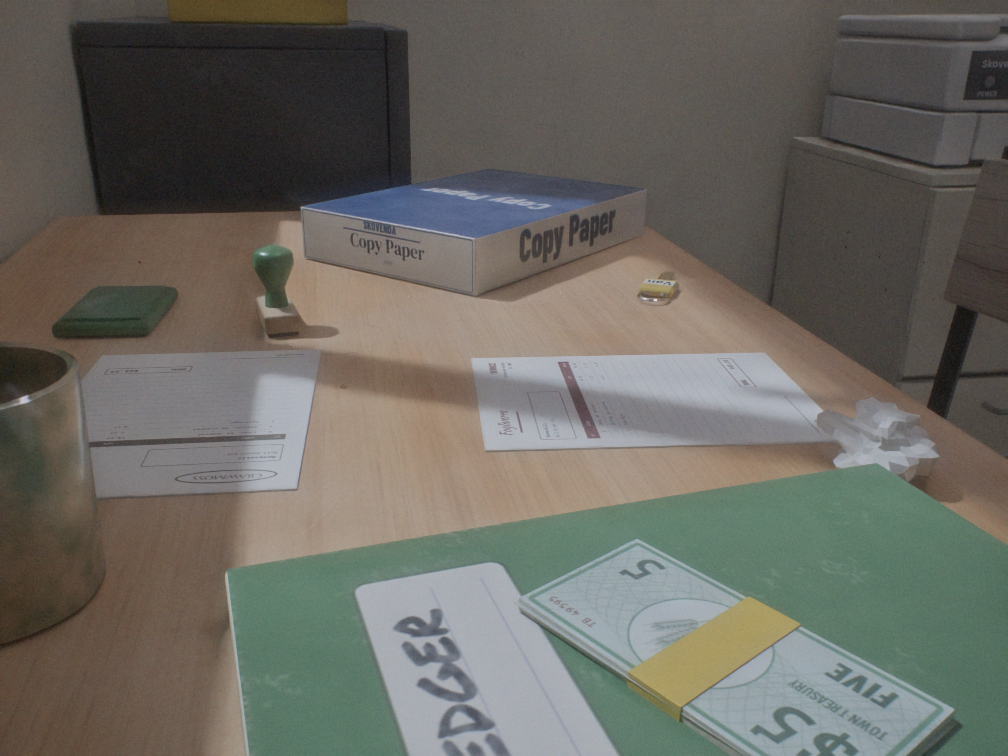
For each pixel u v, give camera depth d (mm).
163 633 371
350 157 1331
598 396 597
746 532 403
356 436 540
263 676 314
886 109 1704
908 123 1644
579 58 1871
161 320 733
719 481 494
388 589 361
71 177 1178
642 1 1855
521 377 626
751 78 1952
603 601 346
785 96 1979
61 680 345
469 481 491
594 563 370
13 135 966
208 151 1293
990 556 389
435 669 318
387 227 837
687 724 294
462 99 1857
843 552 390
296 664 320
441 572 372
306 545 431
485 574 371
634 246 979
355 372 635
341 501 470
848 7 1937
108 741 317
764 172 2031
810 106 1997
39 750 314
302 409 572
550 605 343
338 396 595
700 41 1905
